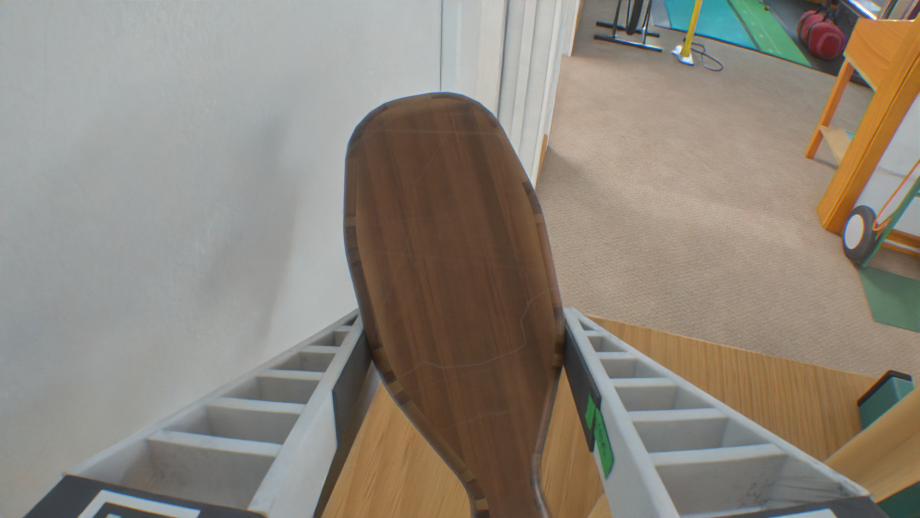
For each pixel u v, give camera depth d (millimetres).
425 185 138
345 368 113
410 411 128
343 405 109
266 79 158
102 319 110
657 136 2024
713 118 2178
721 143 2021
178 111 122
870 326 1321
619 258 1507
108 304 112
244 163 158
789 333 1308
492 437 127
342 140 227
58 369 98
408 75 291
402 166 139
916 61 1160
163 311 134
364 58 227
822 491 68
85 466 69
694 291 1418
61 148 89
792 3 4159
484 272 135
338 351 120
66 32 81
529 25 1247
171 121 121
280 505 71
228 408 93
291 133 183
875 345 1269
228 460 80
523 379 130
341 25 198
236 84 144
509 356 131
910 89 1212
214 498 83
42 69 79
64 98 86
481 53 1306
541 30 1259
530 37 1269
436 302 133
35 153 82
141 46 103
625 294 1406
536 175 1603
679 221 1639
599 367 112
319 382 105
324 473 96
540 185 1749
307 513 84
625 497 80
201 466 81
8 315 83
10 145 76
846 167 1526
